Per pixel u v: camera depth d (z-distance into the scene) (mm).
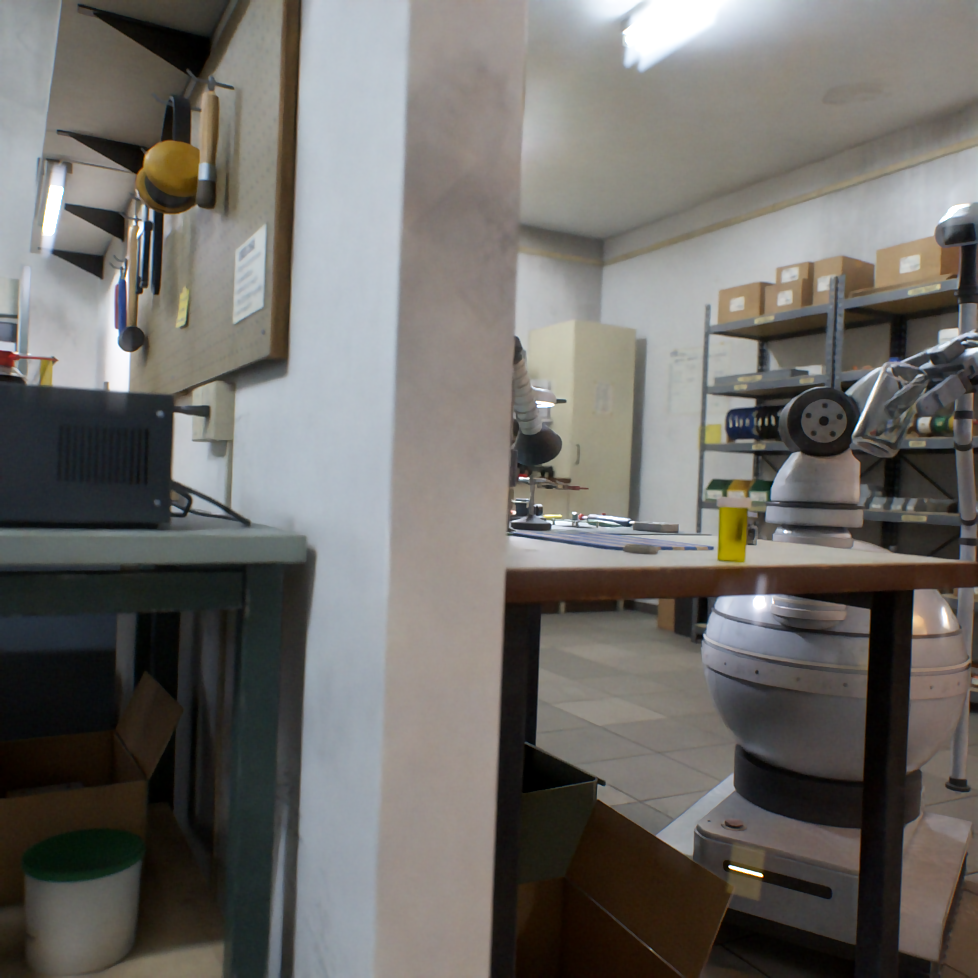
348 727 849
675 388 5972
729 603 1902
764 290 4788
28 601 839
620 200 5791
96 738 1394
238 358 1183
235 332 1203
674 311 6008
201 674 1463
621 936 1370
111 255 2961
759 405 5270
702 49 3759
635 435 6339
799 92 4127
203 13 1457
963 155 4215
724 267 5601
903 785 1221
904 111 4286
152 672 1464
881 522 4547
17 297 3061
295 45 1065
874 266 4477
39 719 1599
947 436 3946
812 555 1216
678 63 3891
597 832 1521
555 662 4343
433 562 800
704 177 5302
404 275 779
